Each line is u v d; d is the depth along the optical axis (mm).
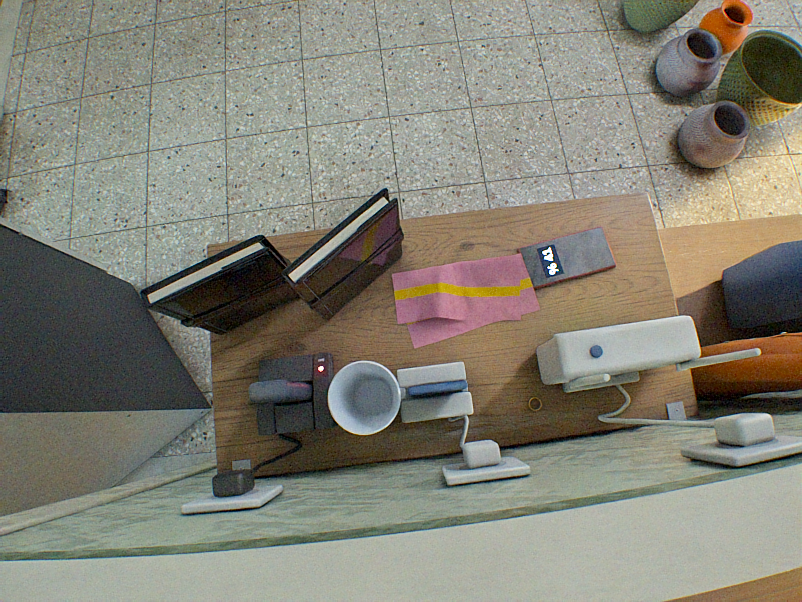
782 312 844
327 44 1745
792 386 606
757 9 1773
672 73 1573
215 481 479
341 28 1760
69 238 1604
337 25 1763
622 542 236
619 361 581
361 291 742
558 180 1616
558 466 488
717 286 1053
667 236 1080
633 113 1670
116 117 1700
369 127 1668
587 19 1758
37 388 780
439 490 450
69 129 1695
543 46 1732
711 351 765
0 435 713
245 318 709
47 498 1102
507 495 389
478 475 457
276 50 1744
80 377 926
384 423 591
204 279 524
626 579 191
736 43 1595
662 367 713
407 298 737
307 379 683
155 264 1577
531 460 554
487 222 765
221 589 240
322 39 1751
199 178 1640
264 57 1739
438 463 637
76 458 1025
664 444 517
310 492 525
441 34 1748
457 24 1757
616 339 587
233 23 1777
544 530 279
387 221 567
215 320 656
